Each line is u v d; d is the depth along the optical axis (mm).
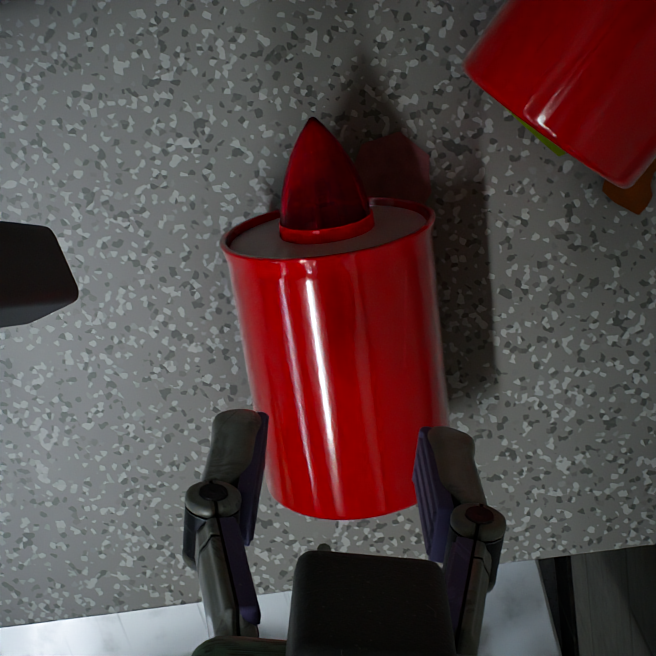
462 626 203
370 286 317
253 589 210
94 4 353
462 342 389
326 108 363
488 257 379
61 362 393
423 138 366
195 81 360
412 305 327
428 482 251
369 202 367
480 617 212
